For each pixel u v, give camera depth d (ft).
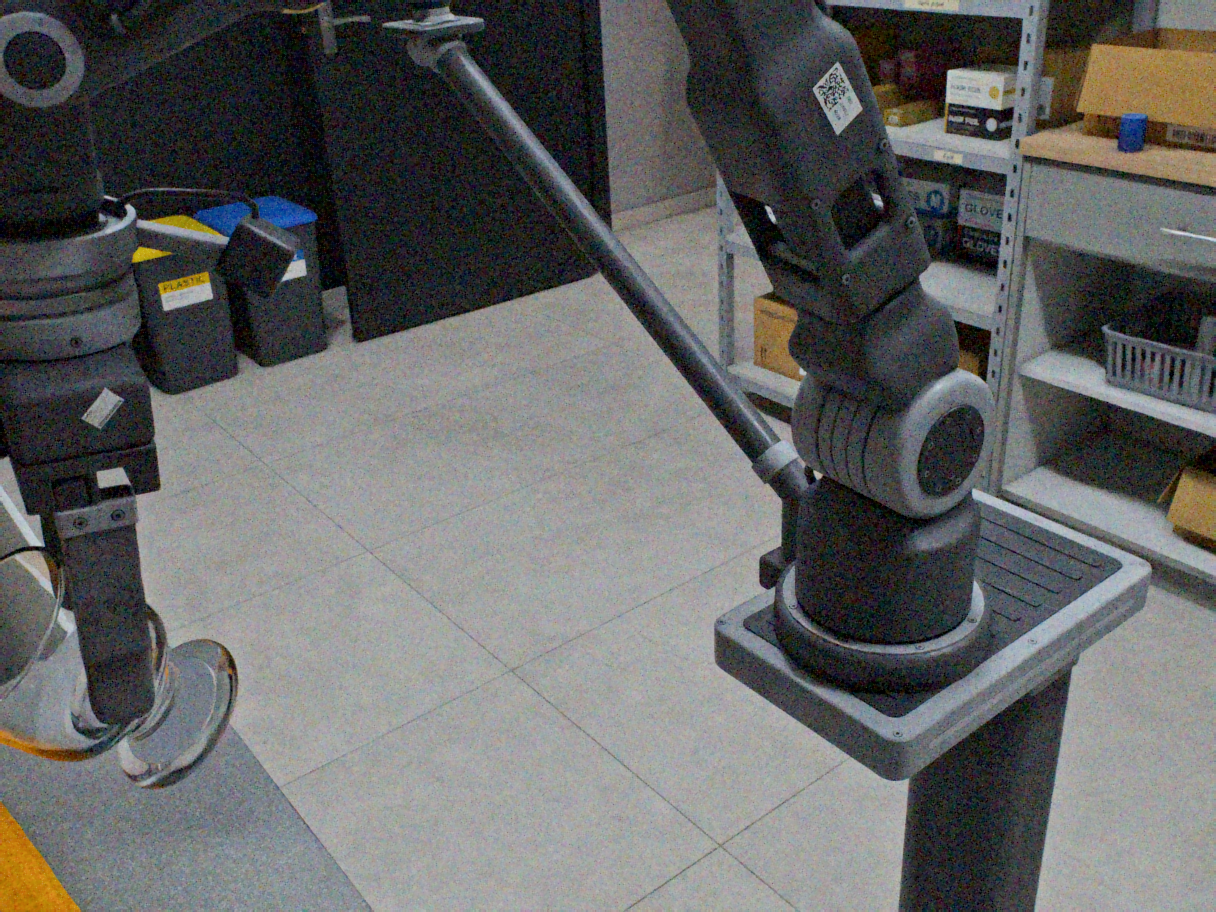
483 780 6.591
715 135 1.706
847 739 2.129
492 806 6.405
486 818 6.327
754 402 10.893
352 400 11.429
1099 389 7.747
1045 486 8.570
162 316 11.392
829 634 2.179
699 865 5.954
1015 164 7.677
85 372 1.361
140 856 2.252
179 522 9.434
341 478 9.969
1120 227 7.115
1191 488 7.650
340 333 13.109
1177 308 8.528
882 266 1.803
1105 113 7.143
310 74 11.582
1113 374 7.887
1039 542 2.566
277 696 7.365
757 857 5.981
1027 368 8.119
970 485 2.096
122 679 1.541
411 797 6.500
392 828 6.298
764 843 6.063
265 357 12.251
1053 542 2.558
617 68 15.211
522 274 13.759
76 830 2.323
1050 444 8.829
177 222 11.850
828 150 1.655
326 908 2.114
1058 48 8.249
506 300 13.801
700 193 16.789
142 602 1.493
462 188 12.896
